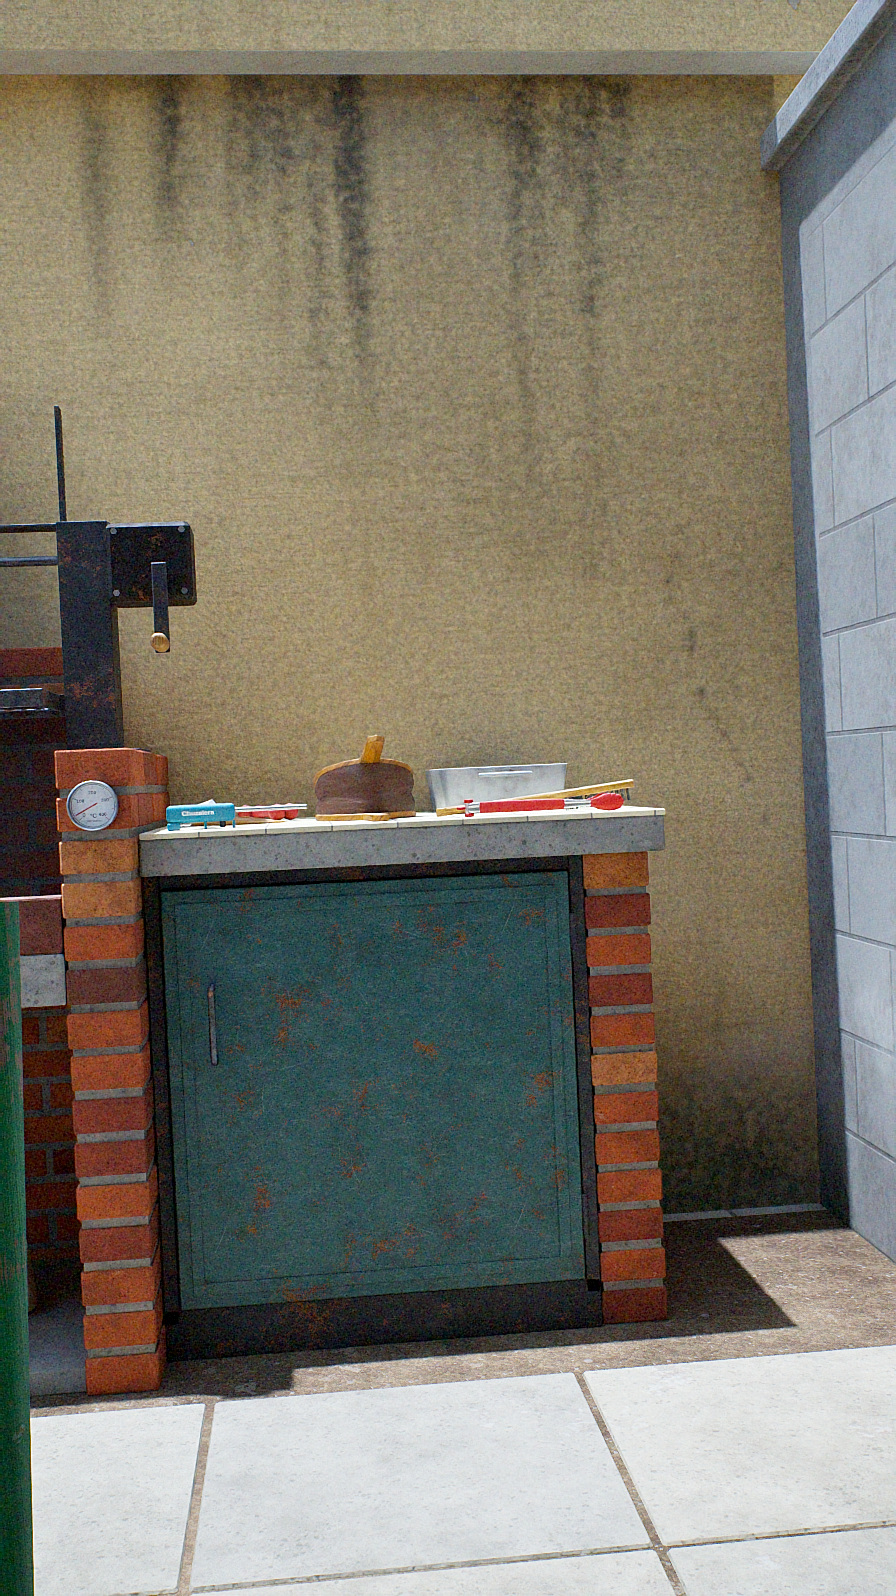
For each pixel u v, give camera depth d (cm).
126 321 305.0
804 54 308.8
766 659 319.2
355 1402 228.8
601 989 255.6
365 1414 224.3
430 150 310.4
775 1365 235.6
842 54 269.4
